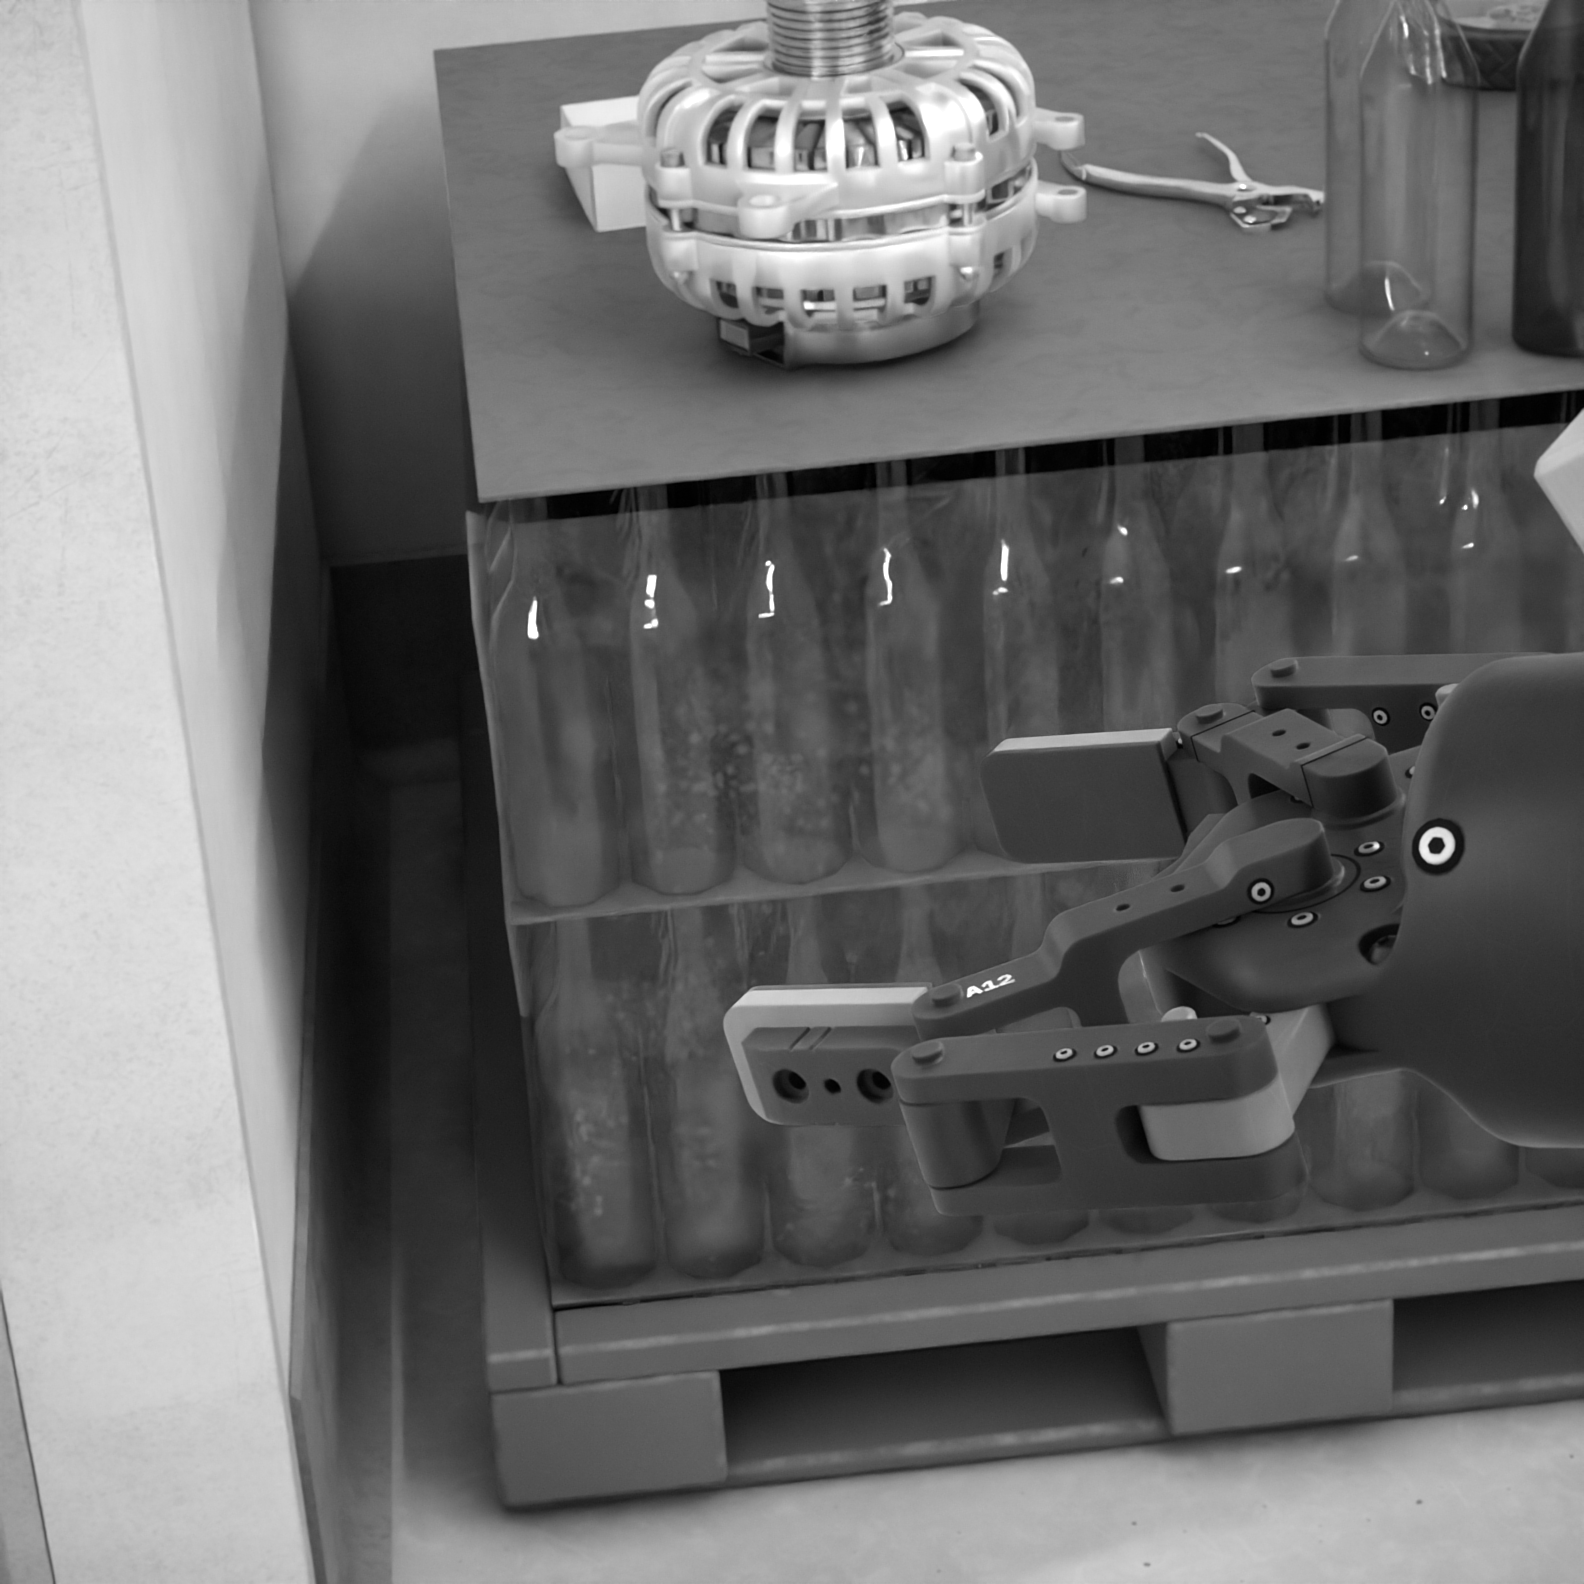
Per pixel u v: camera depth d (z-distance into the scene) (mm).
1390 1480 2711
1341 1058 565
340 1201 3036
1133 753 662
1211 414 2458
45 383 2103
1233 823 617
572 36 3349
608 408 2544
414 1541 2729
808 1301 2693
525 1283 2739
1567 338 2532
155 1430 2414
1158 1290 2679
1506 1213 2730
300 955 2979
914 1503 2726
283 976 2796
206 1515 2446
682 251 2527
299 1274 2629
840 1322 2672
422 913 3564
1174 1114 547
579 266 2803
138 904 2249
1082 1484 2732
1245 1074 540
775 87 2533
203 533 2502
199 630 2408
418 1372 2912
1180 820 664
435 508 3722
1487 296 2612
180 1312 2377
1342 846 595
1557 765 547
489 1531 2733
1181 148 2948
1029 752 674
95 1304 2370
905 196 2473
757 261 2500
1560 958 541
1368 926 566
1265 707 668
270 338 3330
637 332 2670
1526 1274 2696
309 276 3609
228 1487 2438
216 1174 2335
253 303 3165
